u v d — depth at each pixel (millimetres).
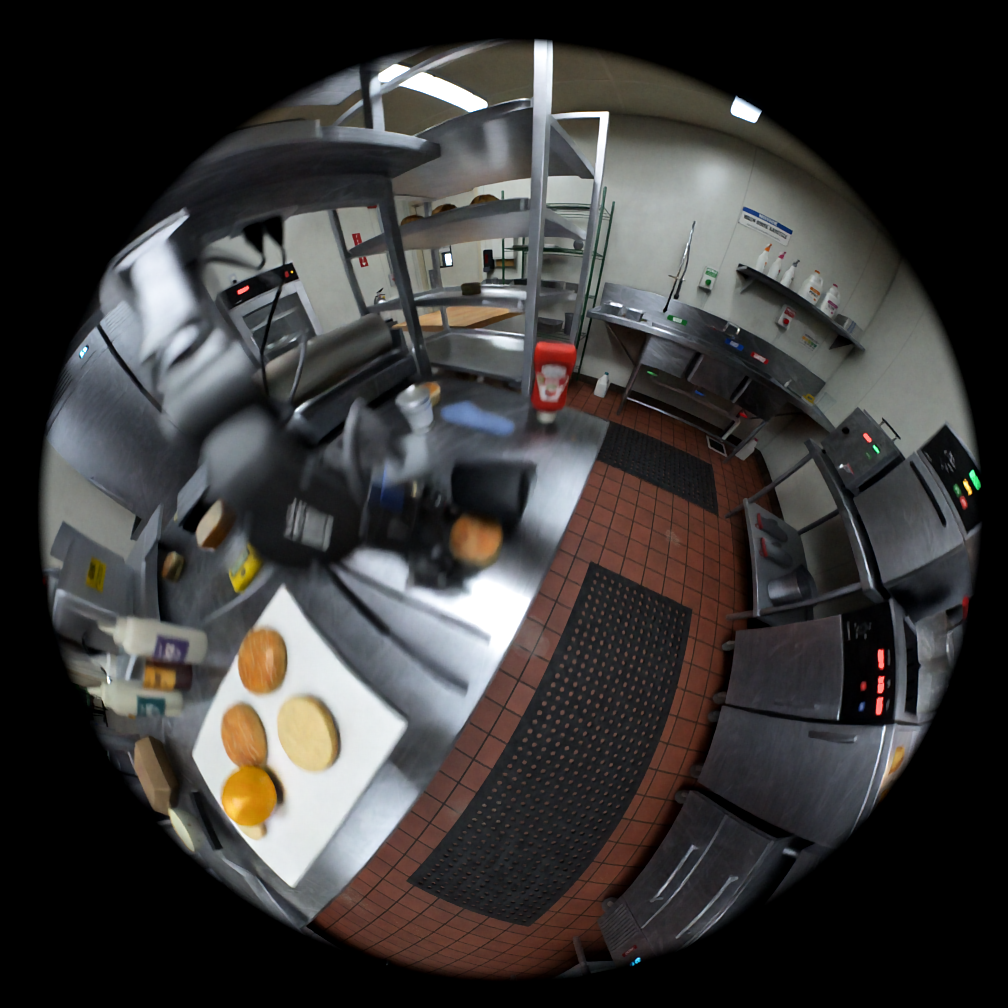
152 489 463
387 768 146
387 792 128
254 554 58
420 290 2225
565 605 1059
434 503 231
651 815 434
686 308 1229
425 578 170
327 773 121
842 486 446
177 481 628
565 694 820
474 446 414
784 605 605
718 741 500
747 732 412
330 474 78
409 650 218
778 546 908
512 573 279
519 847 400
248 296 576
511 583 271
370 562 284
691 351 1188
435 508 228
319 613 239
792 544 928
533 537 307
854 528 334
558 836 433
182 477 657
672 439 1834
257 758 96
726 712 566
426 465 123
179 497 283
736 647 729
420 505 217
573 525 1317
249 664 153
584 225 1076
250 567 247
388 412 497
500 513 224
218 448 57
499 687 851
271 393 76
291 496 67
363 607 243
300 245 835
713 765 433
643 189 625
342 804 102
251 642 170
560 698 812
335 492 82
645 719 722
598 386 2117
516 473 205
